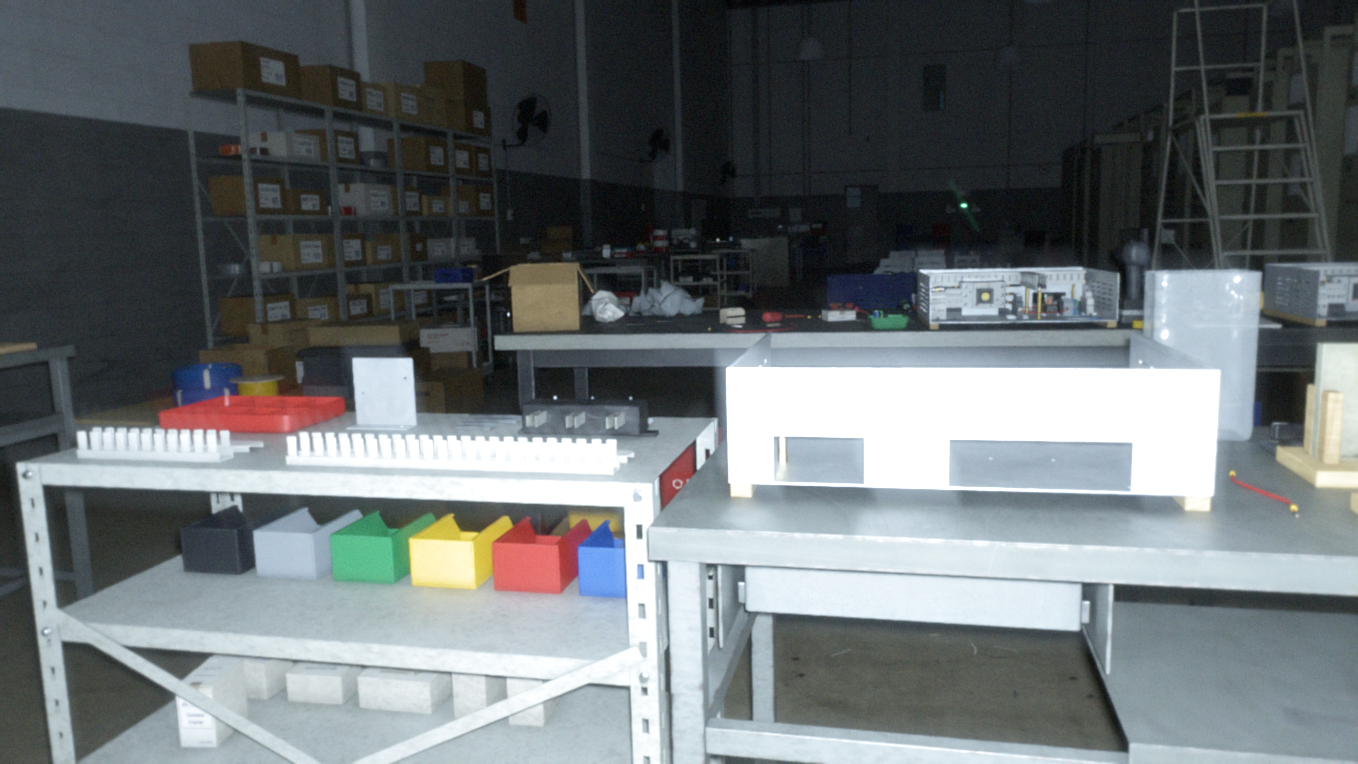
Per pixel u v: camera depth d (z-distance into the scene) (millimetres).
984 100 24489
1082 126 24086
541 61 12974
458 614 1428
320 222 8176
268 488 1334
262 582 1581
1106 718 2344
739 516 1066
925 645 2773
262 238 7002
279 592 1535
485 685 1603
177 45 6578
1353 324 2692
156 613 1462
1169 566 928
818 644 2798
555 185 13513
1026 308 3014
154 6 6377
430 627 1383
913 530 1002
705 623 1078
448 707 1665
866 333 2829
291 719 1638
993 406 1063
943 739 1040
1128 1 23475
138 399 6270
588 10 14344
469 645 1320
